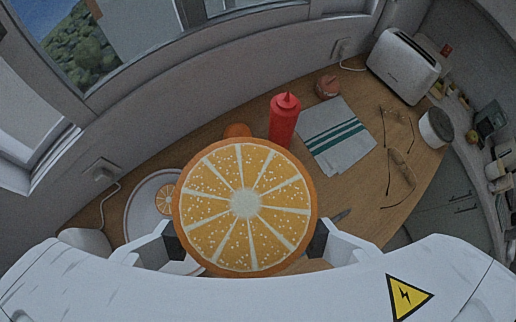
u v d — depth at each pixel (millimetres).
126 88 263
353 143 436
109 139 307
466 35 356
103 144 304
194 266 320
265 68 428
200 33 266
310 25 357
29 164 216
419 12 494
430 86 373
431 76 343
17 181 169
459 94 576
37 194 216
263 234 77
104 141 301
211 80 367
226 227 77
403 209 364
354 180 402
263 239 76
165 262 76
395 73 456
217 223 78
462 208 520
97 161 314
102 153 319
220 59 326
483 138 432
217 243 74
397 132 453
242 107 492
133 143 367
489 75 331
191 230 75
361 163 418
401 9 428
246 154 93
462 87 571
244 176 88
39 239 291
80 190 338
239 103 494
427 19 545
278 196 85
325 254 82
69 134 263
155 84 284
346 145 434
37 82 117
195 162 89
